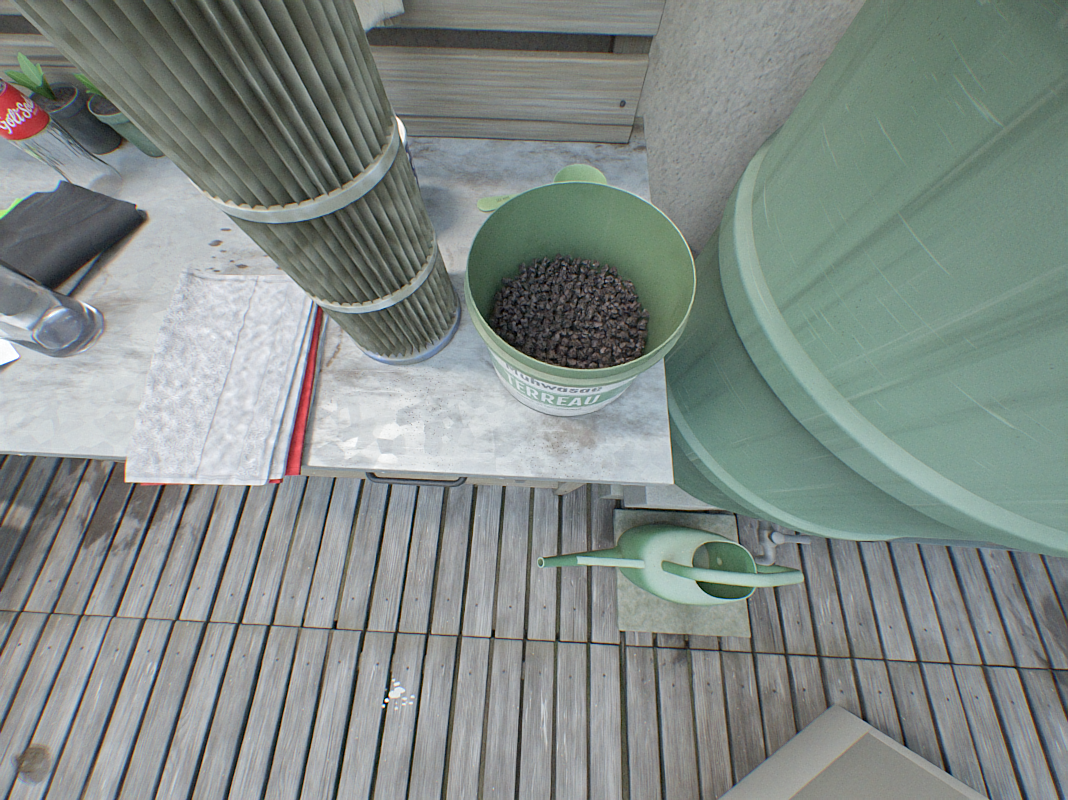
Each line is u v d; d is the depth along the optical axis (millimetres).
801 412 318
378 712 975
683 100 497
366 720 969
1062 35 142
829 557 1104
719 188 625
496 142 481
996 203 172
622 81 410
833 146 248
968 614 1062
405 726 965
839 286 255
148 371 340
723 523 1101
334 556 1102
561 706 980
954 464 252
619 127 458
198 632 1036
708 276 428
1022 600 1067
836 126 247
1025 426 204
